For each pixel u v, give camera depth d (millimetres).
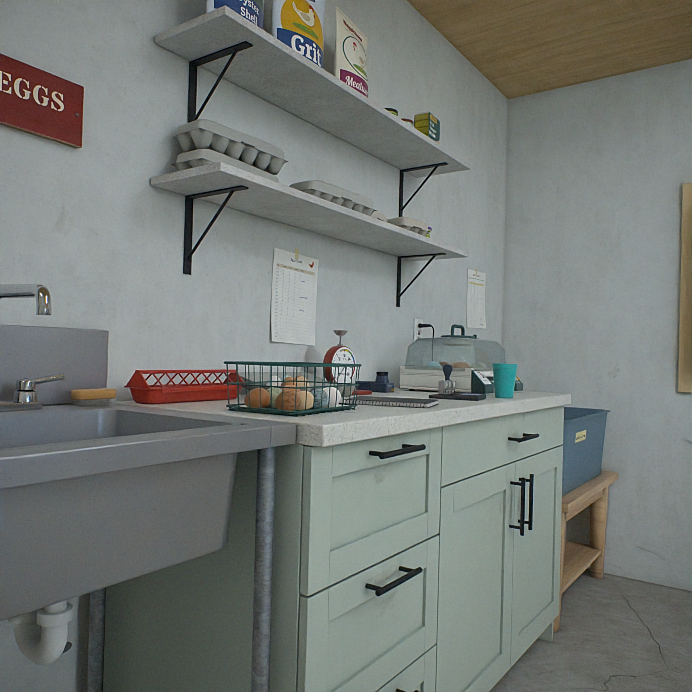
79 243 1341
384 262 2364
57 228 1300
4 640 1225
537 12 2528
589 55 2872
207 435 900
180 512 929
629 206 3015
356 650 1198
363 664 1219
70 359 1305
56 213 1297
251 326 1779
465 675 1620
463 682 1611
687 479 2847
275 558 1100
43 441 1129
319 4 1800
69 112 1300
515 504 1882
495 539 1776
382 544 1255
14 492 722
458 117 2873
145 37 1469
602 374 3068
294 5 1691
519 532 1915
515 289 3331
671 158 2915
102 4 1376
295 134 1923
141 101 1463
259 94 1764
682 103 2893
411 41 2504
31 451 705
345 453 1143
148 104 1479
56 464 713
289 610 1079
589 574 3013
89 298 1362
